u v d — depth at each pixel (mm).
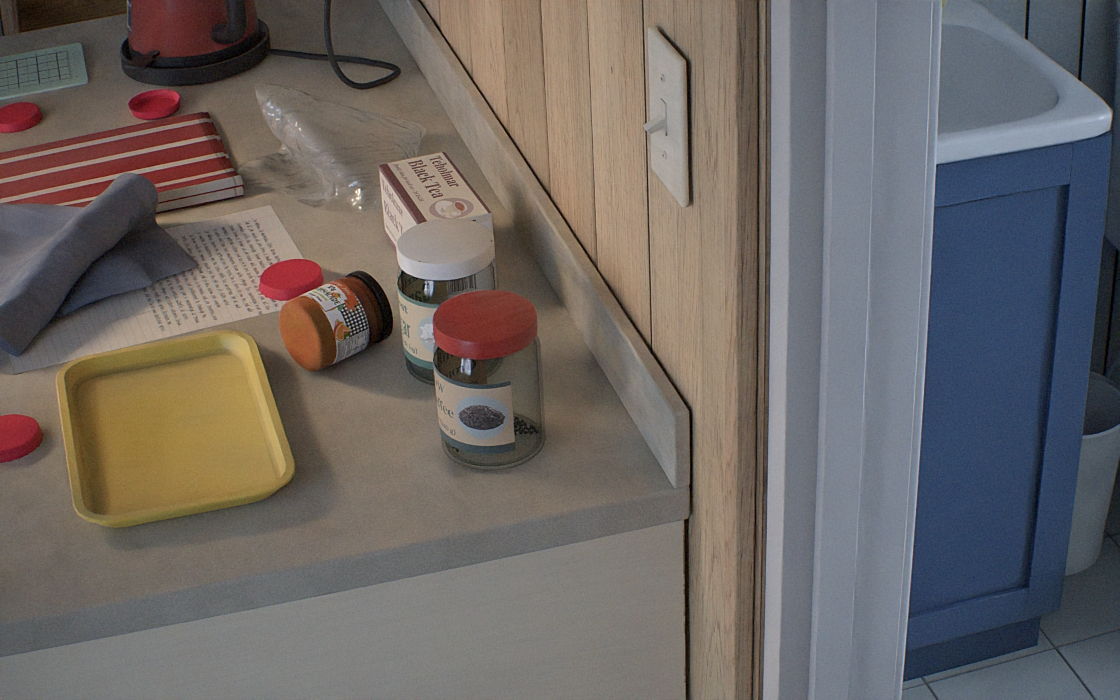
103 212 1868
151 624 1456
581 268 1701
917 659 2658
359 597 1512
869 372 1318
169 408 1660
